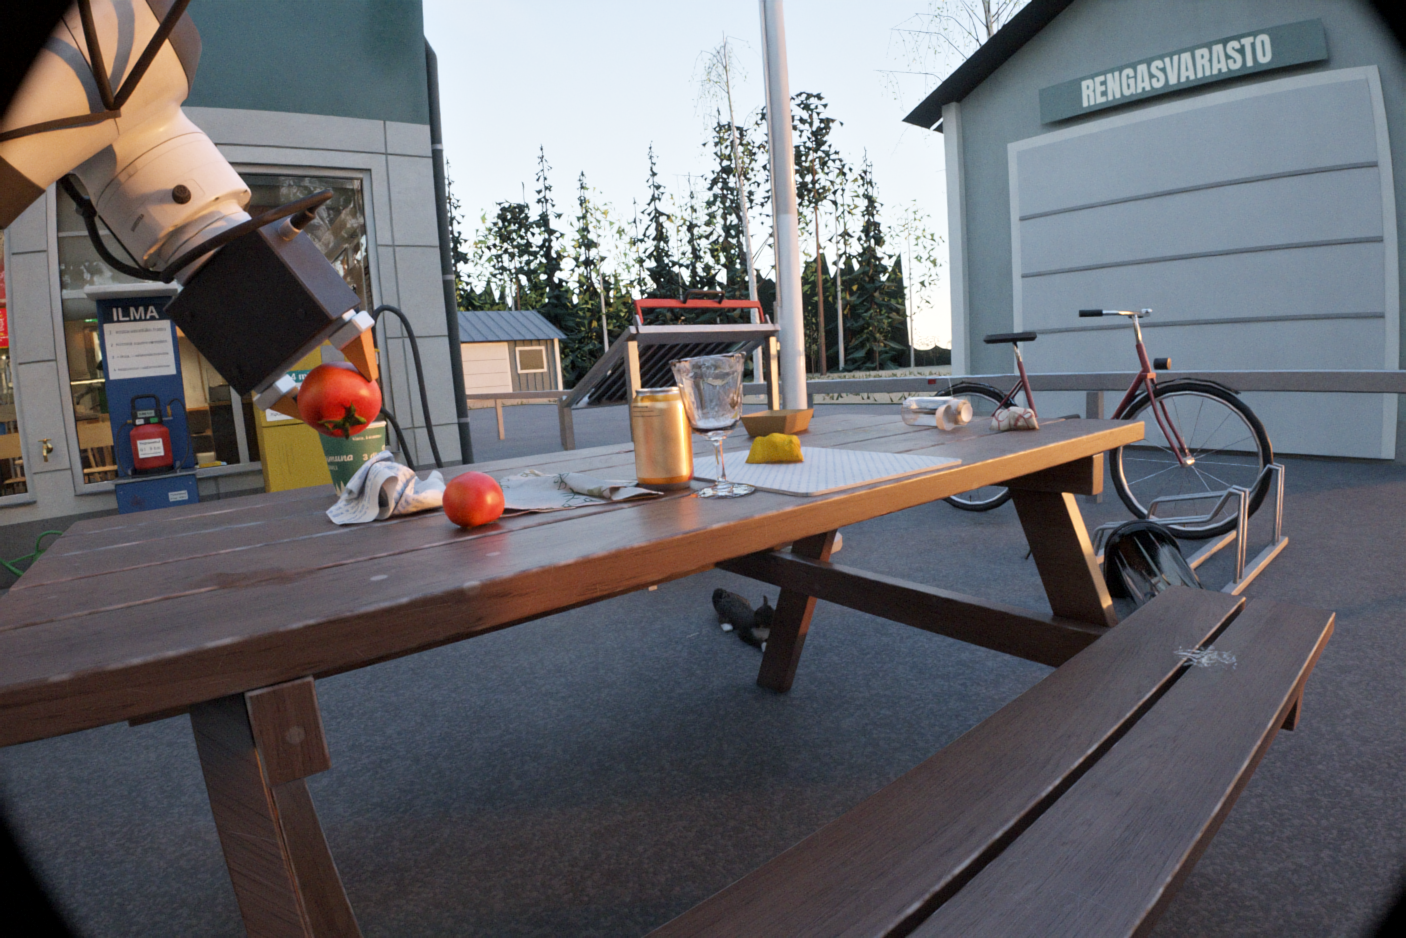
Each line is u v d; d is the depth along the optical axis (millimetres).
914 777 690
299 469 3695
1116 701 800
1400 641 1698
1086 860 543
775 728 1630
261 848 429
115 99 308
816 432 1321
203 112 3618
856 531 3460
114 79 307
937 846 584
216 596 460
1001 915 496
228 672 375
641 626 2348
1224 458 4815
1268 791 1195
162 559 582
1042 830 589
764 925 510
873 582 1444
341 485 888
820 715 1676
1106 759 685
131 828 1265
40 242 3170
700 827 1283
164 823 1293
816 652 2046
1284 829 1082
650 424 757
